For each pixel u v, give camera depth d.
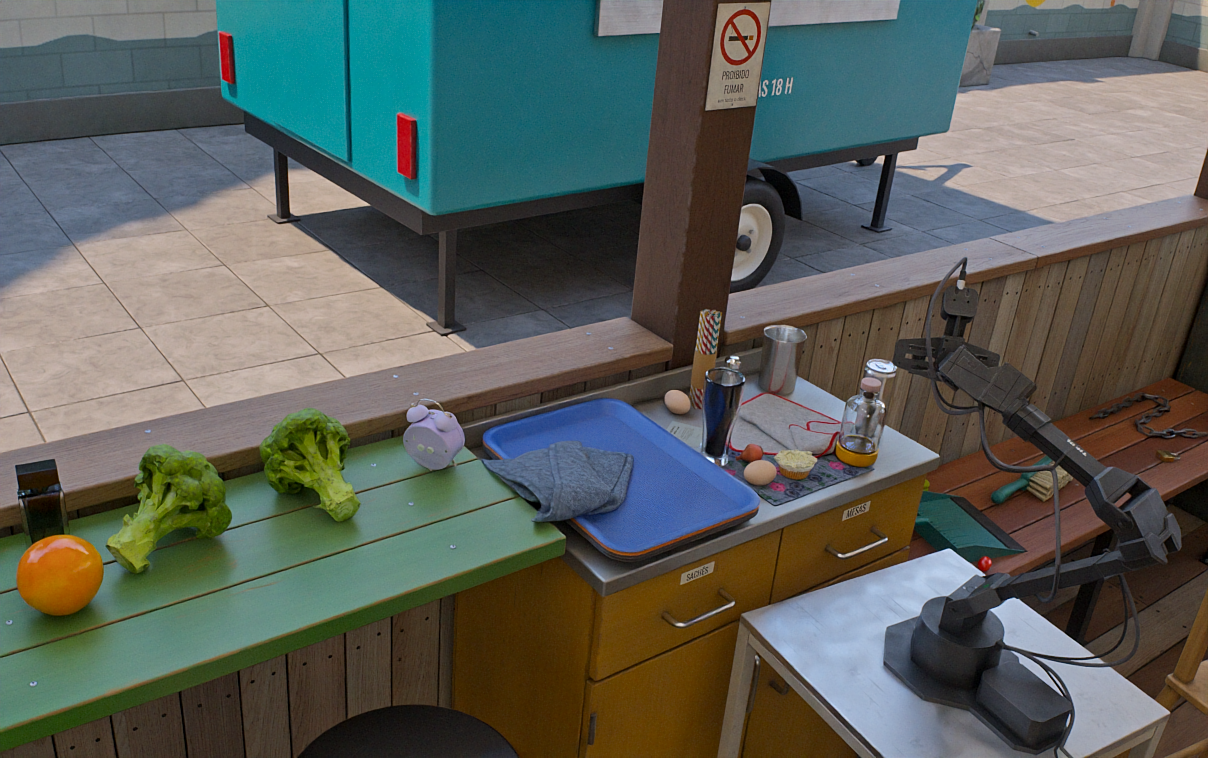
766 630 1.774
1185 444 3.203
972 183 7.261
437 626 2.160
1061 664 1.759
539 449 1.875
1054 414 3.322
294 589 1.510
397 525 1.661
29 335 4.233
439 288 4.509
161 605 1.461
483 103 4.035
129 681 1.332
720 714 2.027
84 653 1.368
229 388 3.984
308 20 4.429
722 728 1.913
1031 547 2.660
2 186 5.711
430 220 4.272
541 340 2.168
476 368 2.036
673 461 1.952
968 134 8.505
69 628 1.406
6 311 4.401
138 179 5.970
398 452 1.847
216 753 1.964
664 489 1.867
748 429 2.116
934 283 2.643
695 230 2.116
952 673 1.674
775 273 5.484
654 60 4.464
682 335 2.215
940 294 2.710
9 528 1.575
